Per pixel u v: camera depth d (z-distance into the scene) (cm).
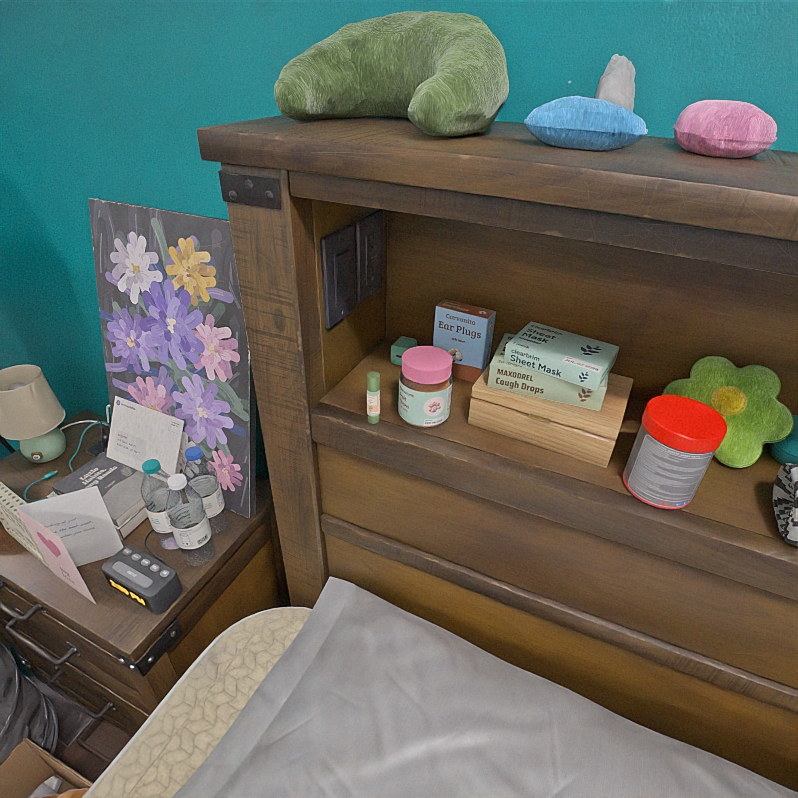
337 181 47.5
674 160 41.1
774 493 53.1
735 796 51.4
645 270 60.9
